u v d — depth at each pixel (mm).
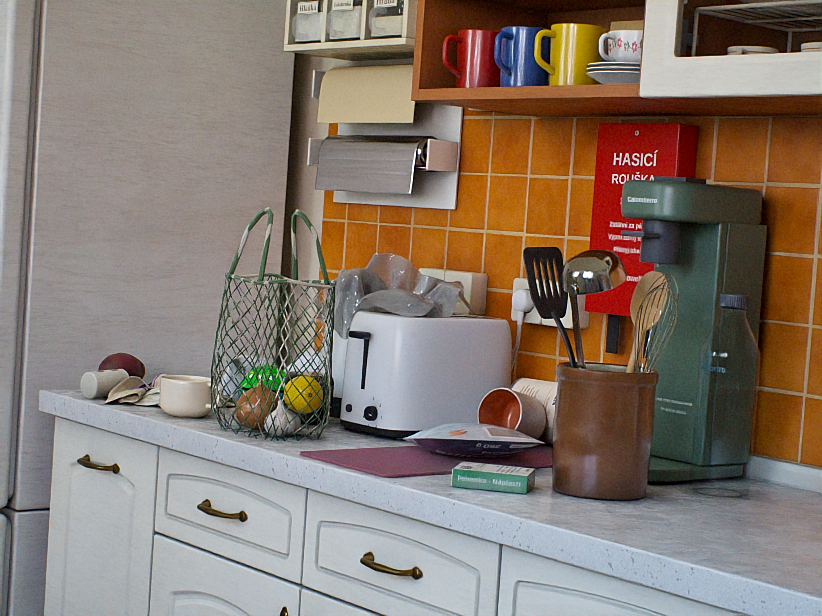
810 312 2344
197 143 3075
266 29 3152
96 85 2930
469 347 2597
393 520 2154
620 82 2294
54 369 2925
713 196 2284
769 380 2396
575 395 2113
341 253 3189
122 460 2693
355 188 3029
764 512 2101
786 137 2381
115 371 2822
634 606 1834
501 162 2844
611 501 2104
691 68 2128
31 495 2918
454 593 2059
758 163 2418
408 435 2536
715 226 2310
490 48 2545
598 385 2097
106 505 2731
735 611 1696
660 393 2382
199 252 3098
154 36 2997
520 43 2462
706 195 2274
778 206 2389
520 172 2807
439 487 2121
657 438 2385
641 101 2302
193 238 3087
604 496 2104
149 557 2623
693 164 2504
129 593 2668
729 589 1701
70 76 2896
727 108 2323
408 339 2529
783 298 2380
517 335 2729
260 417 2510
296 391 2463
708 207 2279
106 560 2728
